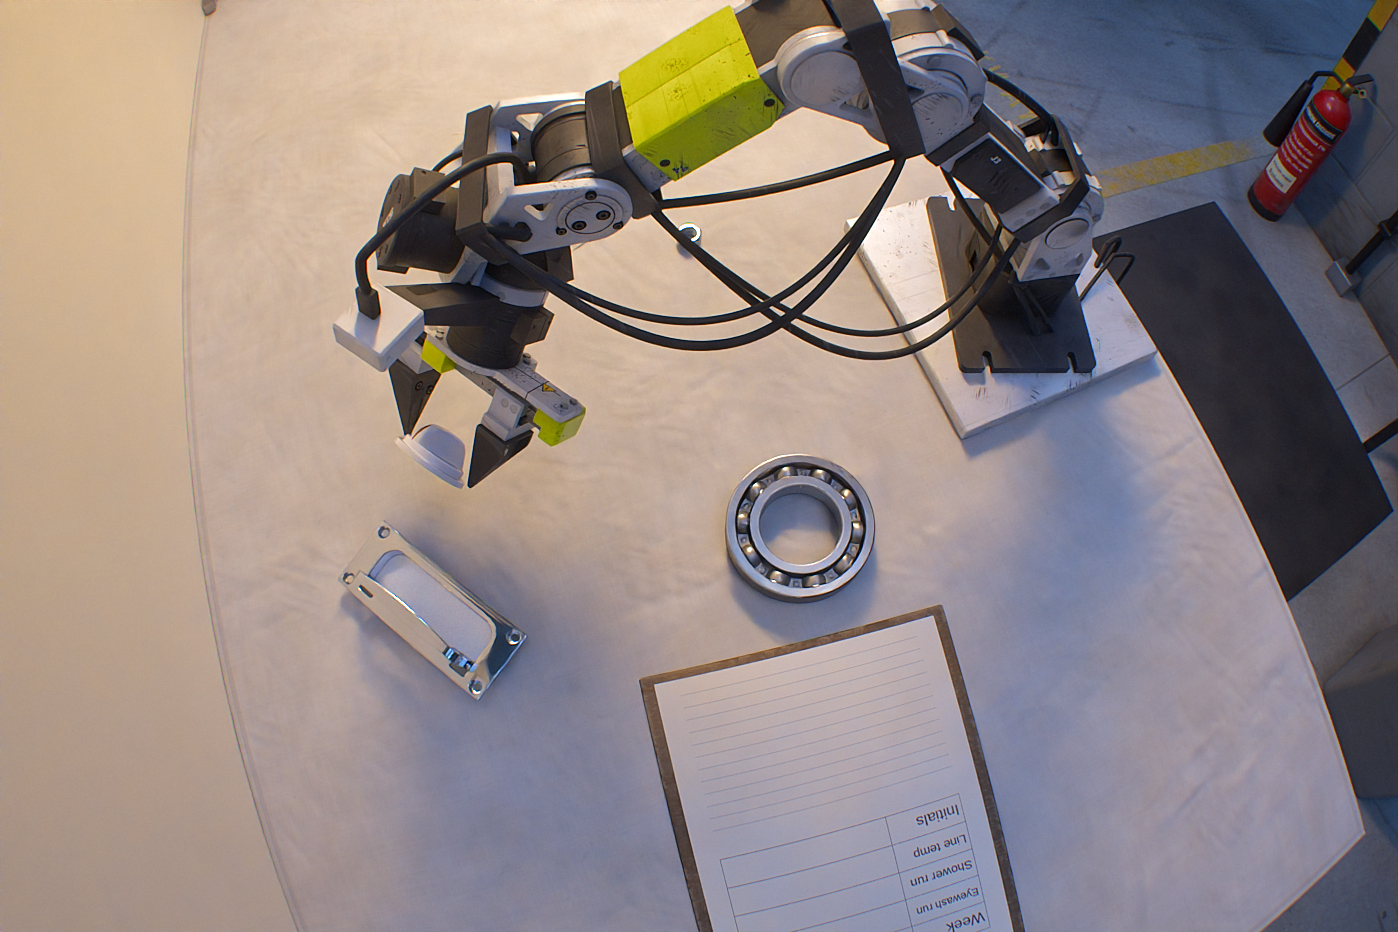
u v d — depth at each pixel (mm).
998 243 620
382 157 769
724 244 715
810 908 495
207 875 407
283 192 756
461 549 606
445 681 565
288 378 667
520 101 441
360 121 793
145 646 460
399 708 556
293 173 767
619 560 603
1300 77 1955
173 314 674
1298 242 1655
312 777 531
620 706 560
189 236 739
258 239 732
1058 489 622
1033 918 487
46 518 385
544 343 676
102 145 563
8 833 242
